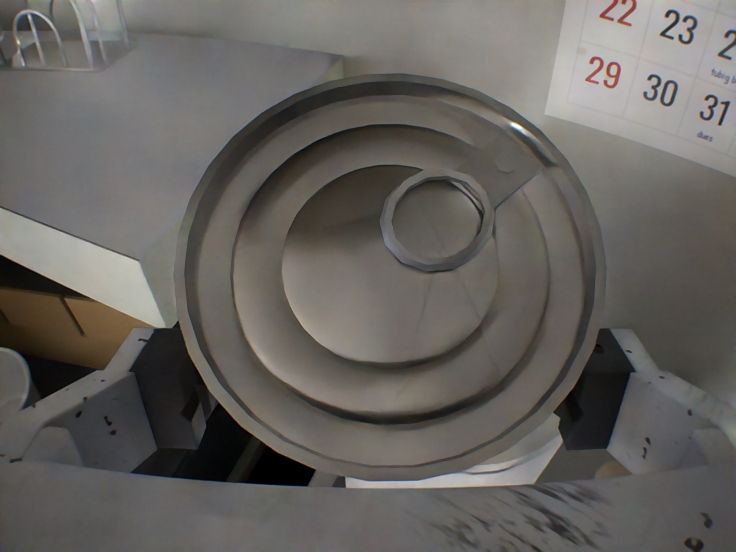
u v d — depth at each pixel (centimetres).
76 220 26.4
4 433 7.1
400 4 33.8
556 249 9.3
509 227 9.5
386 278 9.3
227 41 40.9
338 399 8.7
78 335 38.5
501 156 9.7
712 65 26.9
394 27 35.2
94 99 35.5
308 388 8.8
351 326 9.1
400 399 8.6
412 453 8.4
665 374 8.3
